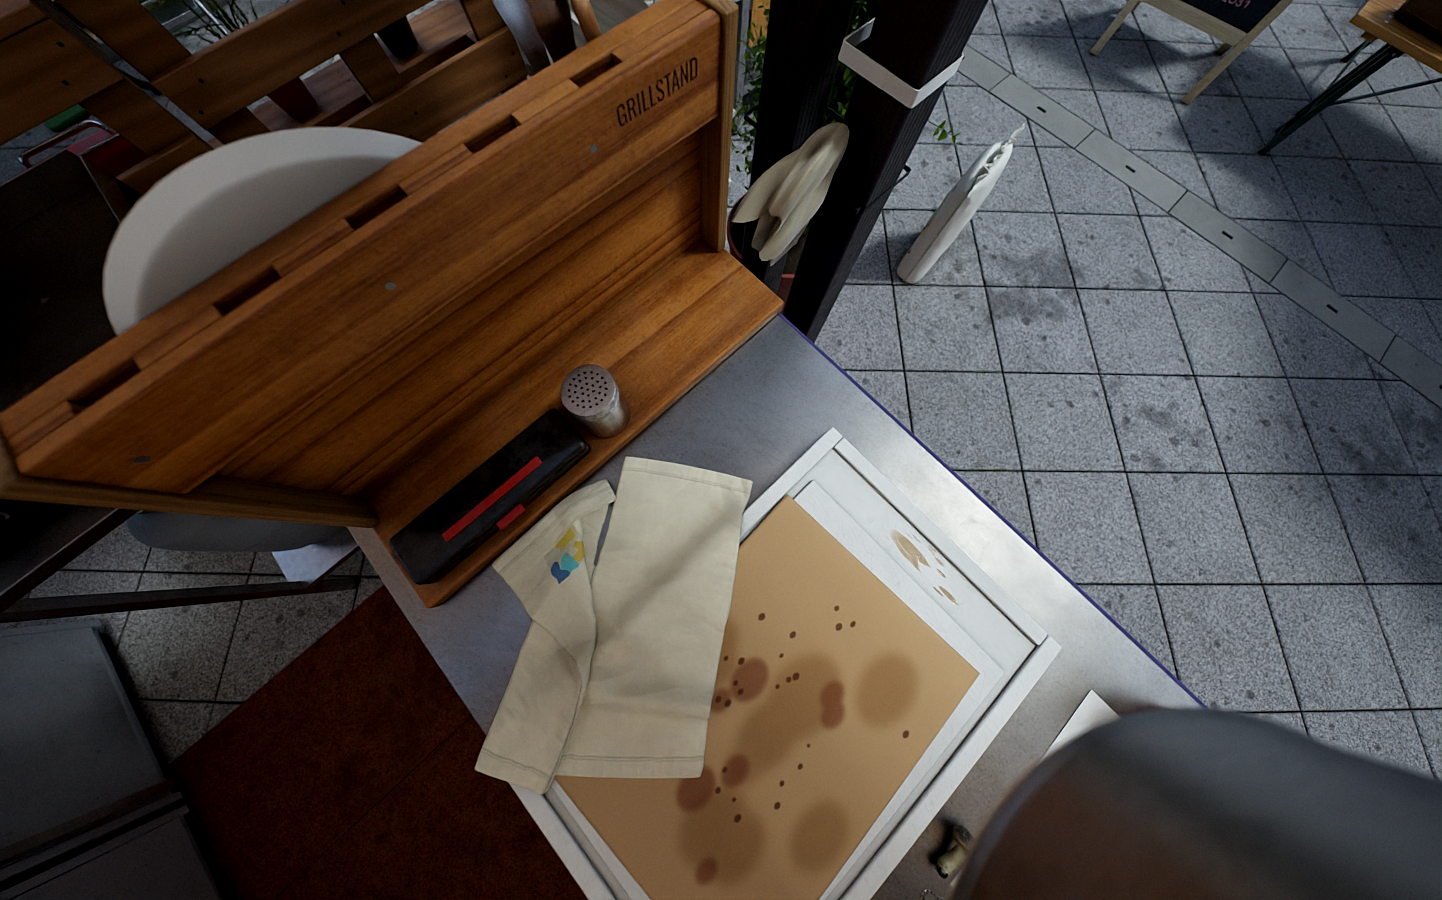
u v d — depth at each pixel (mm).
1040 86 2018
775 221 697
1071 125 1948
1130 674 519
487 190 336
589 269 538
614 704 471
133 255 264
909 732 477
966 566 527
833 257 780
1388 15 1489
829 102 975
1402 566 1393
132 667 1310
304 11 871
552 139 343
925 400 1561
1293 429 1532
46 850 926
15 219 665
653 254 610
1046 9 2181
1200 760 100
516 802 1210
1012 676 498
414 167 319
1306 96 2018
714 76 411
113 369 275
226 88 868
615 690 473
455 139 327
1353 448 1511
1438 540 1417
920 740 474
